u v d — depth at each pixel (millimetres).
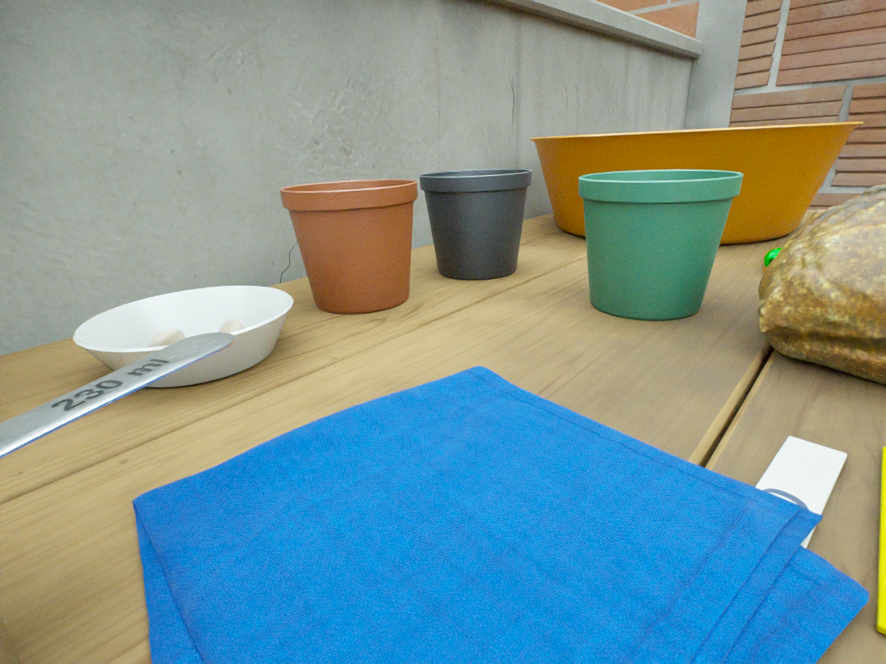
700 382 236
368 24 491
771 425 200
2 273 323
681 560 131
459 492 162
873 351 217
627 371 250
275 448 182
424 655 111
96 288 364
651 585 125
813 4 1028
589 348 279
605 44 861
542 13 690
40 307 341
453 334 309
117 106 351
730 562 129
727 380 236
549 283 407
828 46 1033
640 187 278
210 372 252
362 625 118
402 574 132
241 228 436
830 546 142
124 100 353
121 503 172
